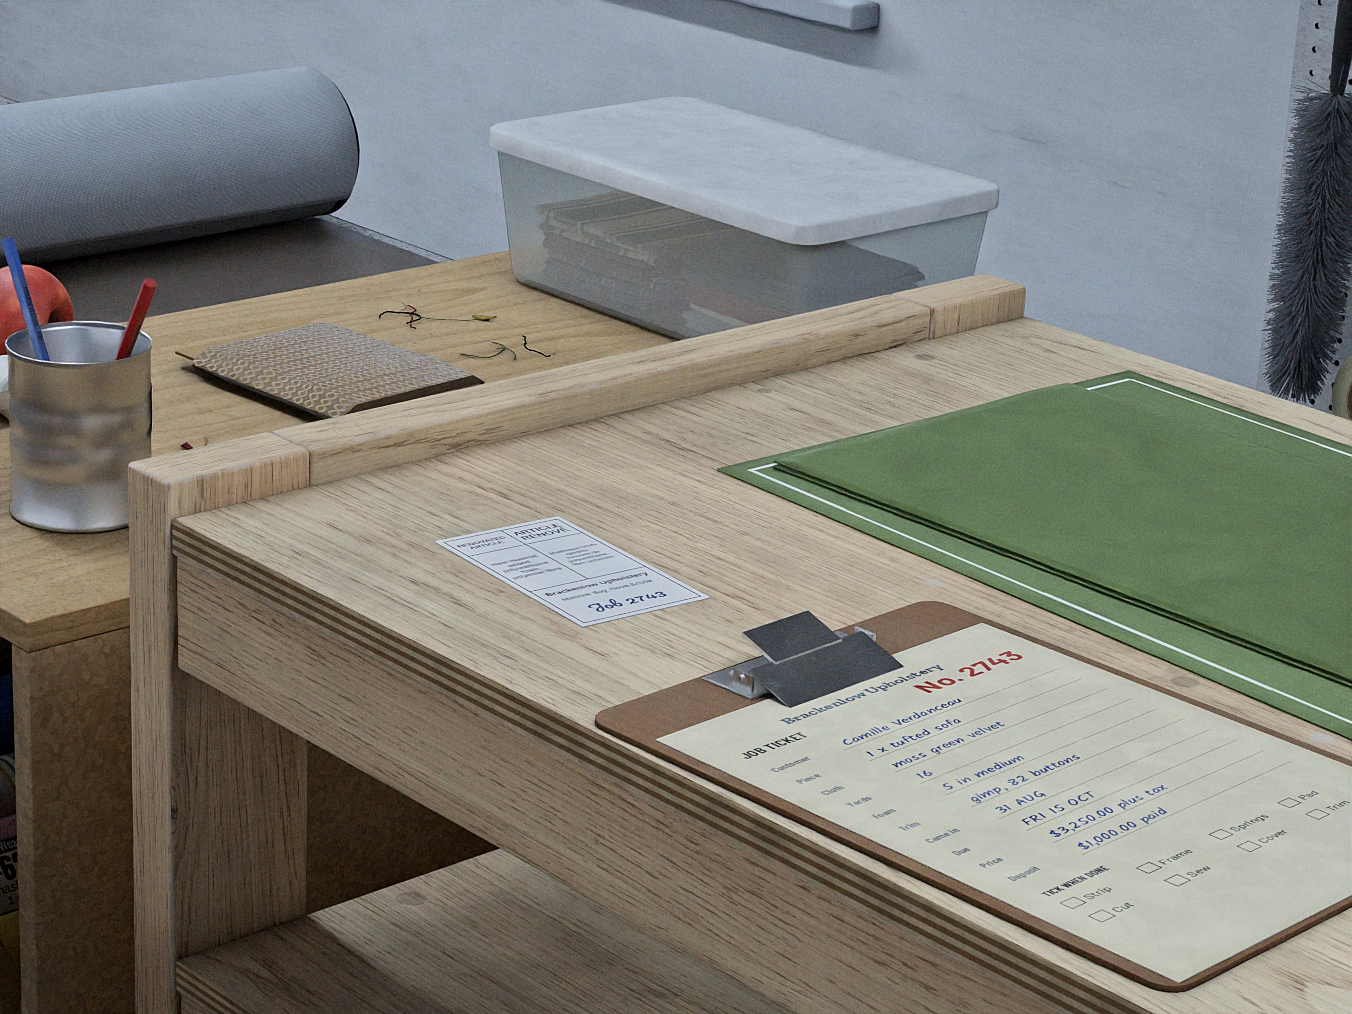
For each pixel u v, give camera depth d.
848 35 3.884
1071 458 1.715
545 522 1.600
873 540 1.598
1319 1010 1.152
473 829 1.443
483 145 4.466
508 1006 1.635
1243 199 3.480
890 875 1.240
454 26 4.461
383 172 4.655
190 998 1.663
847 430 1.764
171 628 1.603
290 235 2.892
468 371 2.173
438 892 1.753
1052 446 1.733
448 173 4.539
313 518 1.591
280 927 1.706
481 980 1.660
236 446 1.630
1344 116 3.225
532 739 1.393
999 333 1.959
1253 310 3.500
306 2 4.715
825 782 1.311
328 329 2.180
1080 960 1.180
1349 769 1.348
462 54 4.460
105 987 1.821
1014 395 1.818
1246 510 1.648
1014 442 1.737
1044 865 1.247
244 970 1.659
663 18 4.131
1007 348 1.929
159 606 1.604
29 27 5.320
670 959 1.691
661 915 1.352
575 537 1.581
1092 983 1.165
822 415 1.787
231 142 2.799
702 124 2.396
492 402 1.718
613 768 1.353
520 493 1.641
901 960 1.243
